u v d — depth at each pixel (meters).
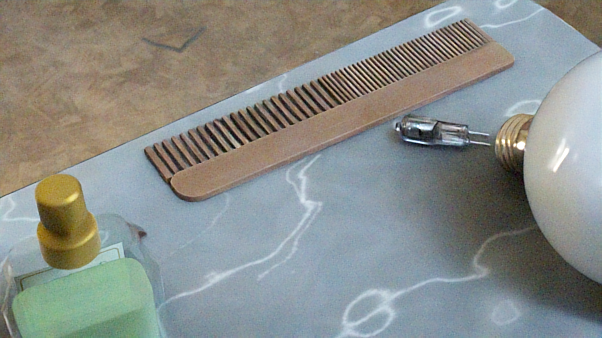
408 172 0.496
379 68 0.543
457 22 0.565
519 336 0.433
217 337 0.435
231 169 0.493
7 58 1.923
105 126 1.802
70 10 2.015
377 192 0.488
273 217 0.478
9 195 0.489
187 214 0.480
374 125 0.516
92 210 0.482
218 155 0.501
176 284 0.453
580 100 0.404
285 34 1.961
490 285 0.451
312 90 0.530
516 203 0.482
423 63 0.544
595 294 0.447
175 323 0.440
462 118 0.520
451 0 0.583
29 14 2.007
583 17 1.982
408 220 0.476
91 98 1.849
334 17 1.993
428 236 0.470
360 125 0.512
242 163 0.496
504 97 0.530
